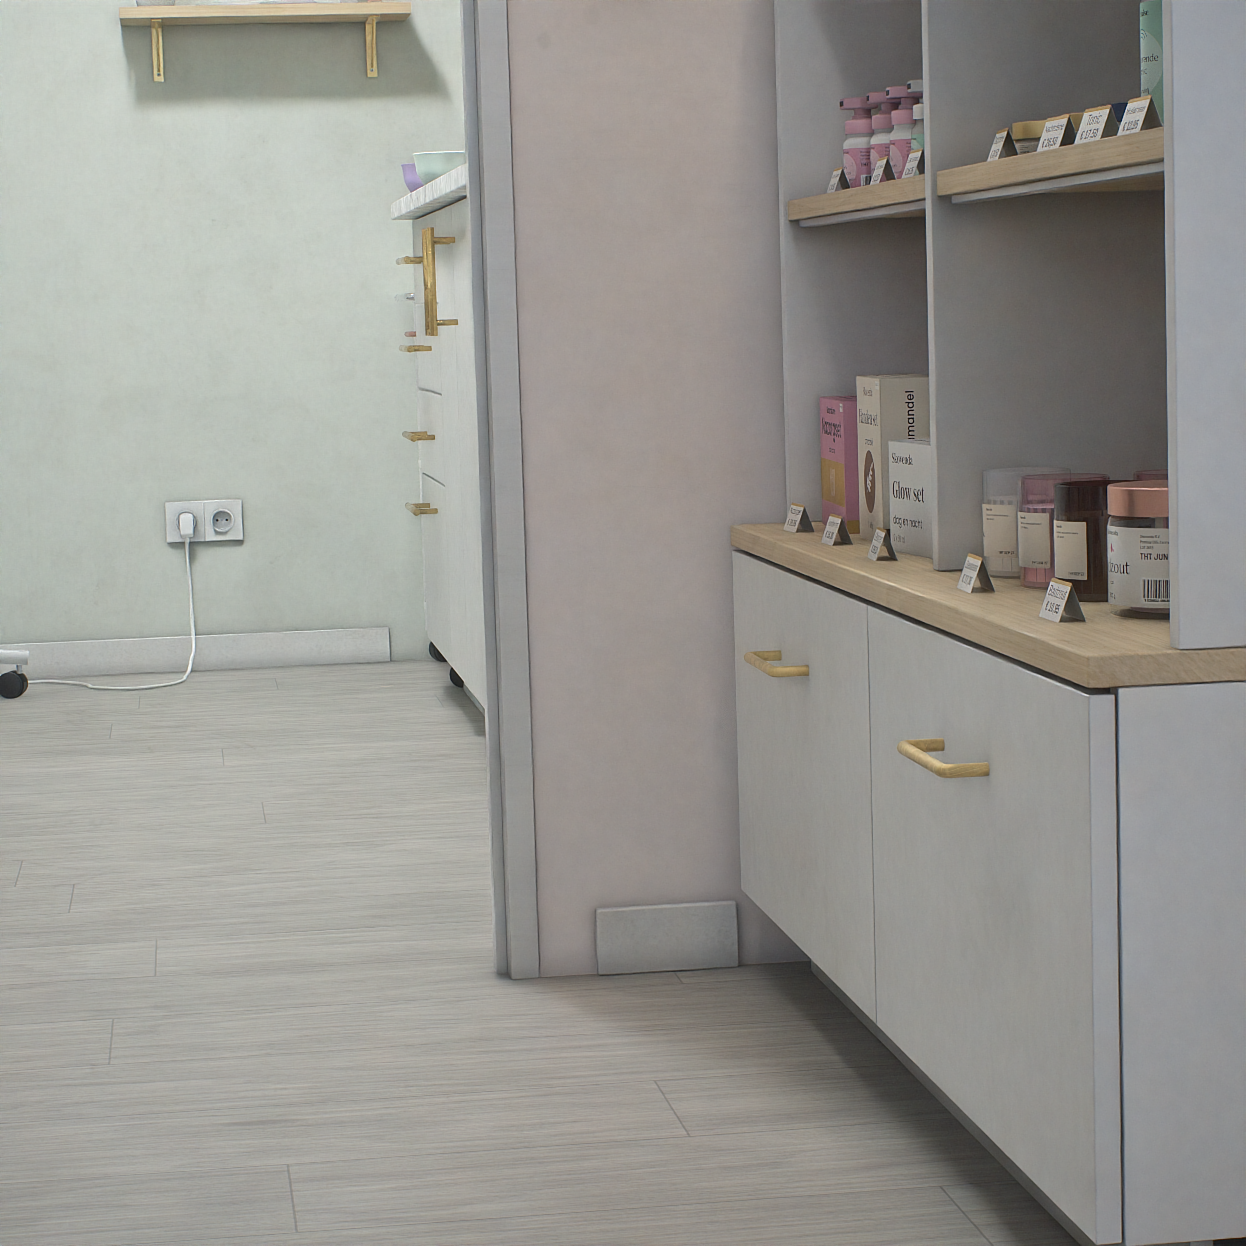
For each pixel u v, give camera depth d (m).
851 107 3.037
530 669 3.155
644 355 3.140
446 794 4.422
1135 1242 1.952
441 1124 2.620
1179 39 1.878
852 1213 2.327
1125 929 1.930
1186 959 1.938
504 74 3.085
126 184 5.982
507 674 3.146
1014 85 2.492
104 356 6.009
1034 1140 2.085
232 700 5.594
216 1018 3.045
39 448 6.009
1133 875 1.927
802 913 2.858
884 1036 2.847
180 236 6.007
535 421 3.130
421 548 6.137
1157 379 2.534
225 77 5.989
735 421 3.160
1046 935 2.033
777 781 2.951
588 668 3.164
